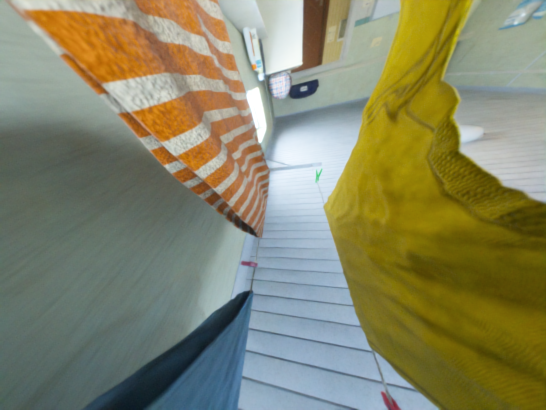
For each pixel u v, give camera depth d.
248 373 0.351
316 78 2.016
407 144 0.083
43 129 0.130
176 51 0.090
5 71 0.114
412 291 0.082
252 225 0.221
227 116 0.157
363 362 0.327
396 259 0.094
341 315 0.395
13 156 0.115
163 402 0.066
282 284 0.487
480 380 0.051
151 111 0.064
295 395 0.312
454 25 0.057
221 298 0.409
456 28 0.057
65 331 0.134
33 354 0.117
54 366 0.127
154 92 0.062
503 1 1.341
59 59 0.142
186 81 0.100
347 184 0.174
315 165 0.510
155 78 0.060
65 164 0.141
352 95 2.342
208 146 0.097
